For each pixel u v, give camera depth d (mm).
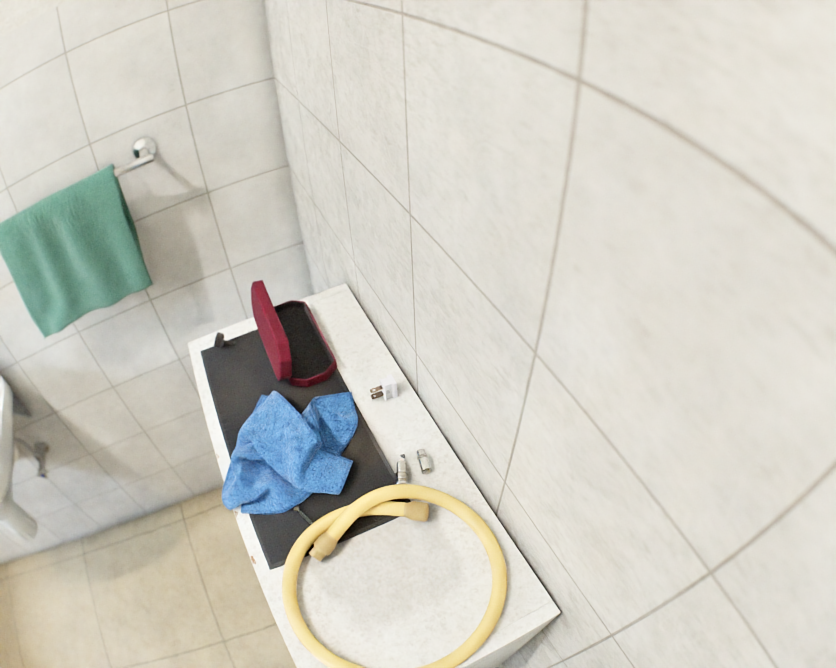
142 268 877
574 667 508
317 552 520
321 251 962
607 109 209
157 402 1216
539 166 277
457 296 456
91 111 683
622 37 178
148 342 1086
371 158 525
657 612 309
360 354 740
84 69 621
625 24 172
